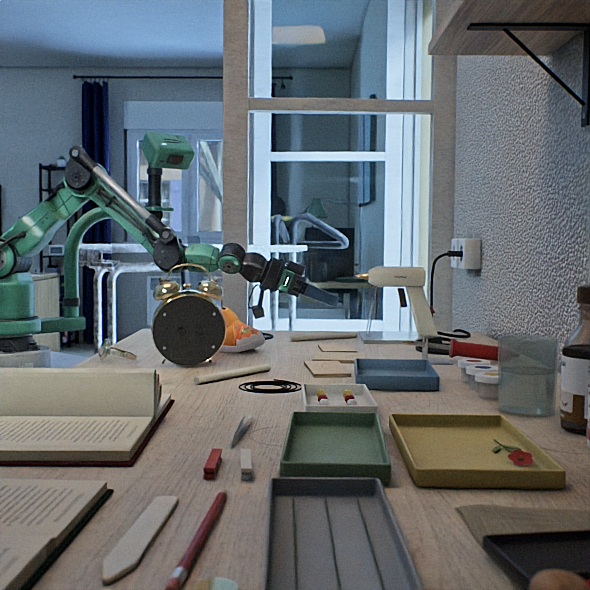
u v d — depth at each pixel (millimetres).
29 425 758
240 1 2083
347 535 508
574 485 627
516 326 1459
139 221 1273
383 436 709
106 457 674
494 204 1637
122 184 7037
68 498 554
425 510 566
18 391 803
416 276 1533
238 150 2107
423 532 523
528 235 1386
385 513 536
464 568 465
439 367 1214
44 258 7092
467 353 1259
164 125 7000
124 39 6016
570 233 1167
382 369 1166
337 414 807
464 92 1959
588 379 781
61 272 7096
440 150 2124
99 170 1250
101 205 1288
